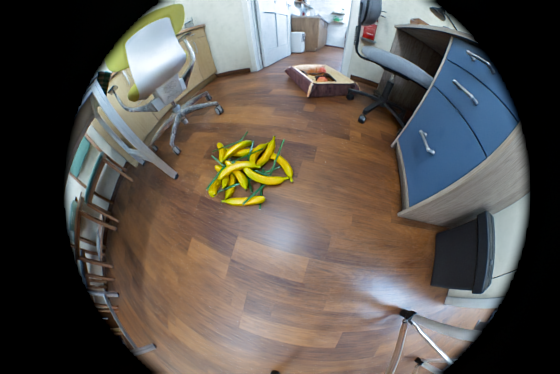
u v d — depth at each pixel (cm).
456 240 26.9
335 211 49.2
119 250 31.3
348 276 39.2
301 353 24.9
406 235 43.9
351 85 75.9
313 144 62.4
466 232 22.2
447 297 23.8
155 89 29.1
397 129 71.1
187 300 31.6
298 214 48.9
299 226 47.1
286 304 35.4
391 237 44.1
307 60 136.2
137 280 27.5
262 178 48.9
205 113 80.0
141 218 45.1
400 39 33.0
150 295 26.4
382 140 65.3
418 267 37.1
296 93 84.6
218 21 44.1
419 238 42.6
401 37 30.8
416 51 34.1
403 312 27.5
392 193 51.9
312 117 71.3
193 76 84.9
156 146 64.1
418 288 32.7
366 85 100.6
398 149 55.2
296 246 44.2
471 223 20.4
